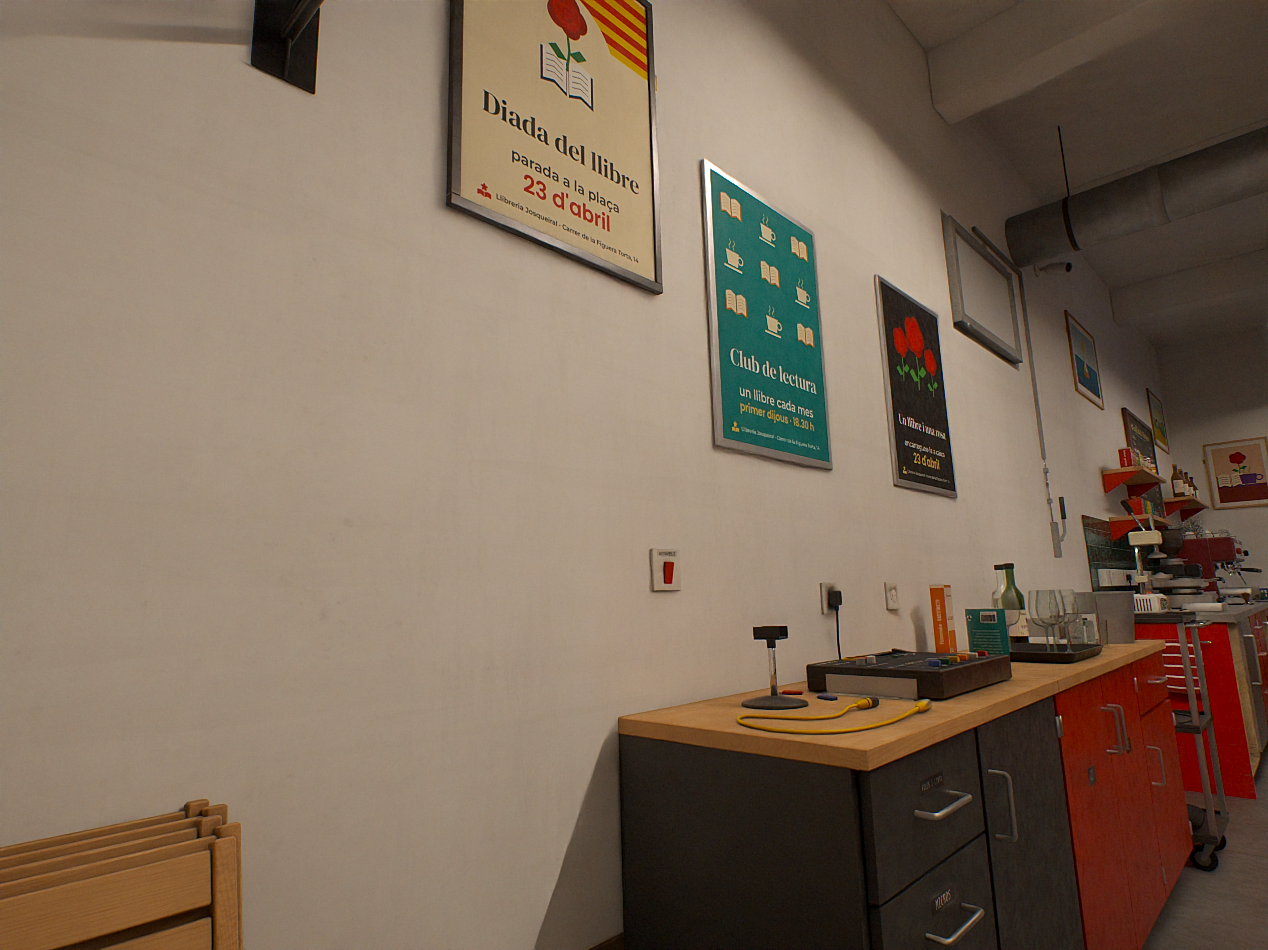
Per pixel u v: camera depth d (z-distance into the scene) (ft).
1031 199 14.459
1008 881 4.292
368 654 3.327
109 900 2.224
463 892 3.498
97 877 2.232
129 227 2.873
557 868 3.913
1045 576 11.391
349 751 3.202
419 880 3.348
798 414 6.406
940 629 7.401
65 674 2.532
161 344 2.896
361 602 3.338
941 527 8.564
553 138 4.651
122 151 2.894
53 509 2.573
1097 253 17.486
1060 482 12.909
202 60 3.170
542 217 4.478
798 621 6.008
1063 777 5.398
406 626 3.482
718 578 5.308
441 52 4.140
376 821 3.244
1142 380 21.712
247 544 3.020
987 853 4.175
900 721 3.887
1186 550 18.128
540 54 4.675
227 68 3.244
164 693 2.735
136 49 2.984
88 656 2.586
